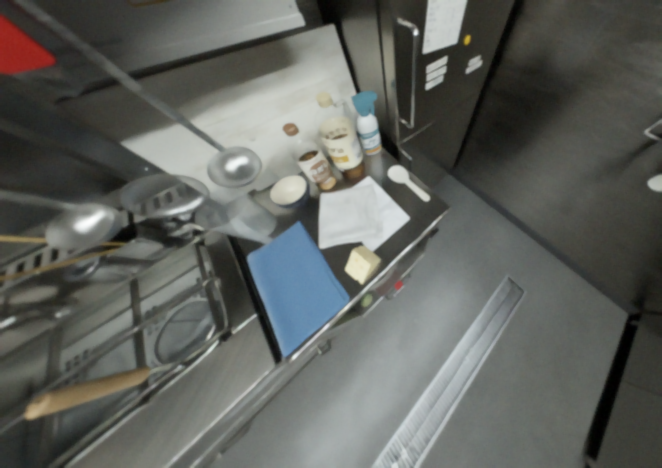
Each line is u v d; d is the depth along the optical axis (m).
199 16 0.326
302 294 0.491
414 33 0.432
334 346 1.075
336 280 0.510
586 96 0.725
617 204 0.859
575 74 0.712
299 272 0.520
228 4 0.340
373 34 0.488
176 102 0.449
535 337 1.099
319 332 0.453
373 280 0.515
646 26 0.541
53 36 0.256
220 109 0.507
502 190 1.359
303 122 0.638
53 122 0.373
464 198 1.612
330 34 0.585
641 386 0.853
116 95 0.391
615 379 1.003
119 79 0.237
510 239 1.417
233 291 0.500
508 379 1.002
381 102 0.661
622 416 0.830
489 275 1.281
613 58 0.620
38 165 0.391
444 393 0.998
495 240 1.413
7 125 0.197
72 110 0.367
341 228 0.587
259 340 0.444
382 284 1.017
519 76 0.856
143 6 0.286
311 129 0.666
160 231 0.542
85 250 0.467
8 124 0.197
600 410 0.942
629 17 0.553
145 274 0.517
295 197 0.619
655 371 0.852
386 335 1.102
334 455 0.863
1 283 0.449
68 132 0.391
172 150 0.487
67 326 0.478
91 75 0.291
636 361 0.935
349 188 0.680
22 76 0.188
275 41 0.510
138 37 0.300
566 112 0.802
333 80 0.647
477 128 1.205
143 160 0.493
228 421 0.496
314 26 0.563
